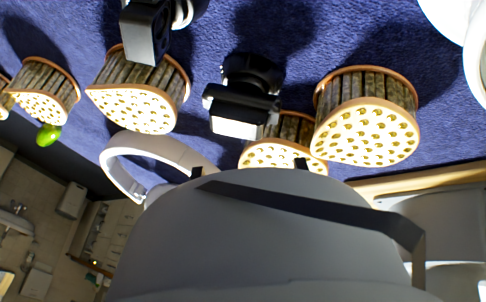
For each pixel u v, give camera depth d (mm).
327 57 189
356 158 219
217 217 63
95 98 231
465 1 87
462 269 237
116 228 2726
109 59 221
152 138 316
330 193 71
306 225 59
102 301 3375
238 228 59
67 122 369
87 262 2975
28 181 3306
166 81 216
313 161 237
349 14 156
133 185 437
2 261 2905
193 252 55
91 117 346
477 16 69
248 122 189
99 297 3483
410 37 155
